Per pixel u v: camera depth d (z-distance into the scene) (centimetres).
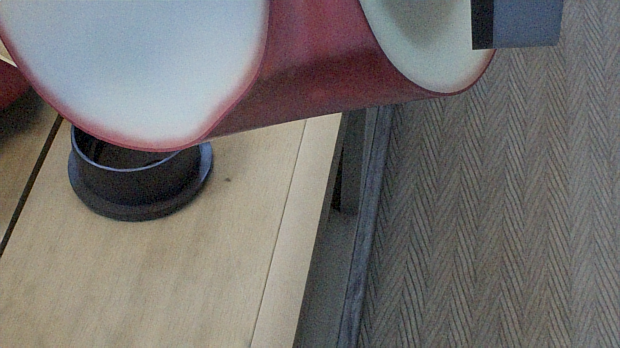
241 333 31.1
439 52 7.5
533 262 143.4
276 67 6.6
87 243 33.7
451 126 163.5
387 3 6.8
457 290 139.8
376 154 145.1
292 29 6.5
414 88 7.2
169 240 33.8
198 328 31.2
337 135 37.7
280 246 33.6
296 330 31.5
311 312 121.6
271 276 32.7
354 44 6.7
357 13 6.6
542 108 166.7
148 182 33.3
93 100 7.6
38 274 32.7
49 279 32.6
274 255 33.3
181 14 6.8
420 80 7.2
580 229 147.8
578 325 135.7
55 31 7.8
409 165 157.2
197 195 35.2
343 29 6.6
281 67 6.6
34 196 35.2
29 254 33.3
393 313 137.0
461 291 139.7
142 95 7.2
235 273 32.8
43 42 7.9
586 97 168.7
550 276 141.6
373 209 138.4
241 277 32.7
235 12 6.4
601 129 163.1
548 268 142.6
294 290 32.3
